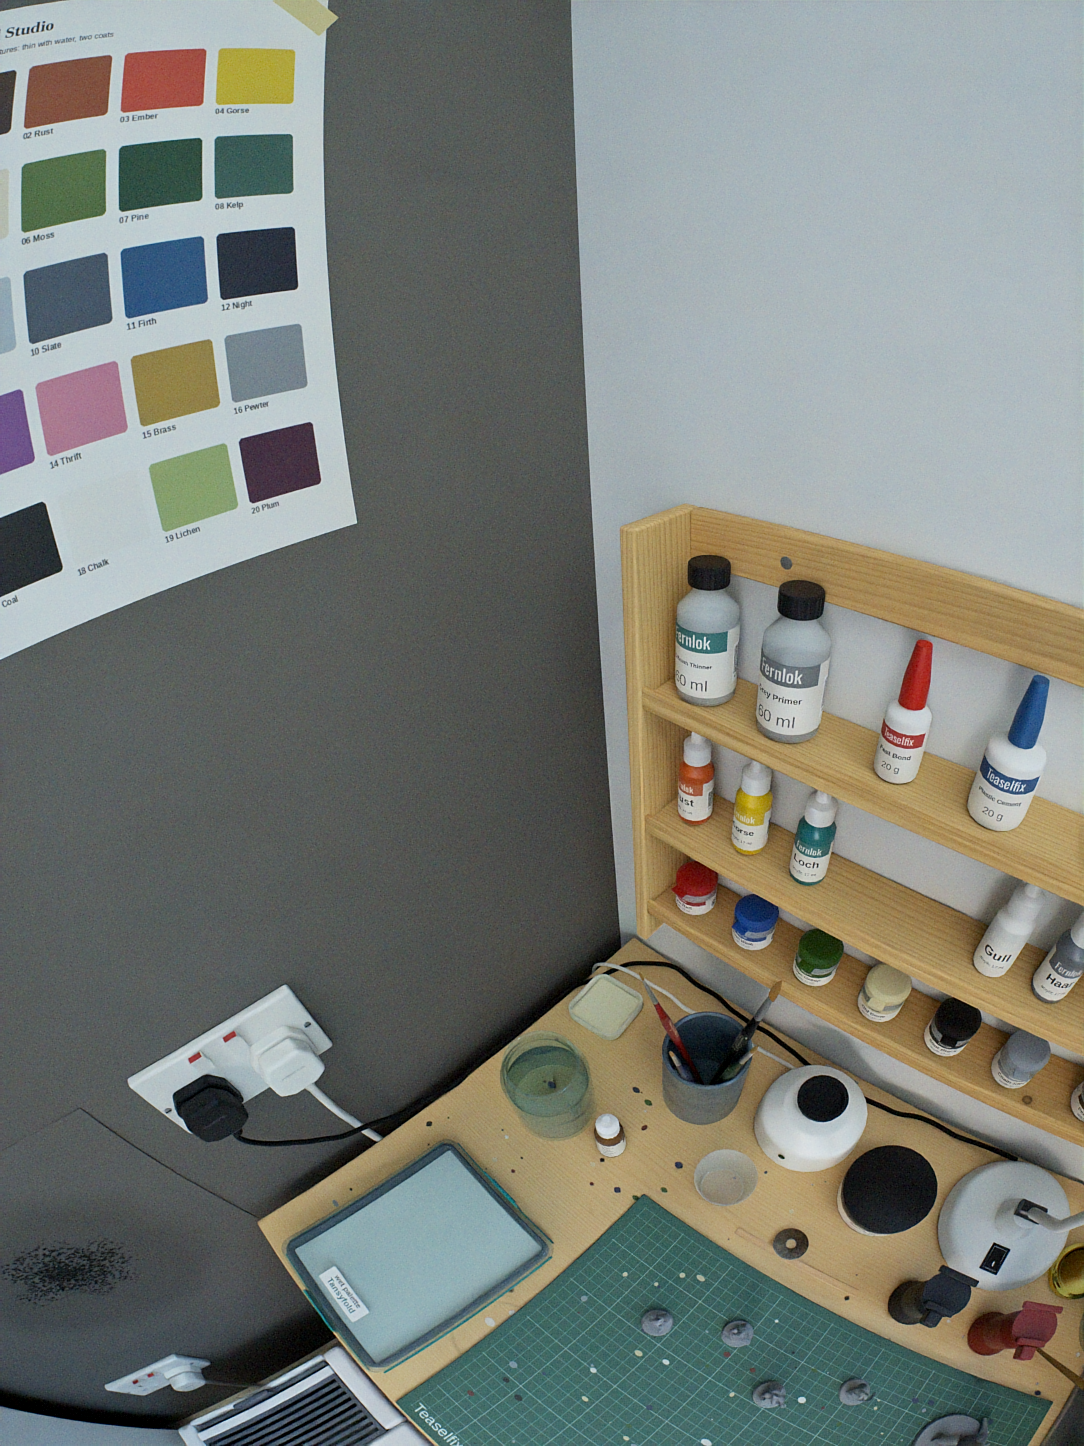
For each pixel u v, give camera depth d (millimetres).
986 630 276
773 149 252
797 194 258
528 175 312
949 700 316
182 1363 276
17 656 193
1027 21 142
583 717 516
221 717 286
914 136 206
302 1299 433
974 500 268
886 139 215
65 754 221
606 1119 406
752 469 348
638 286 345
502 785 467
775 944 457
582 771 538
